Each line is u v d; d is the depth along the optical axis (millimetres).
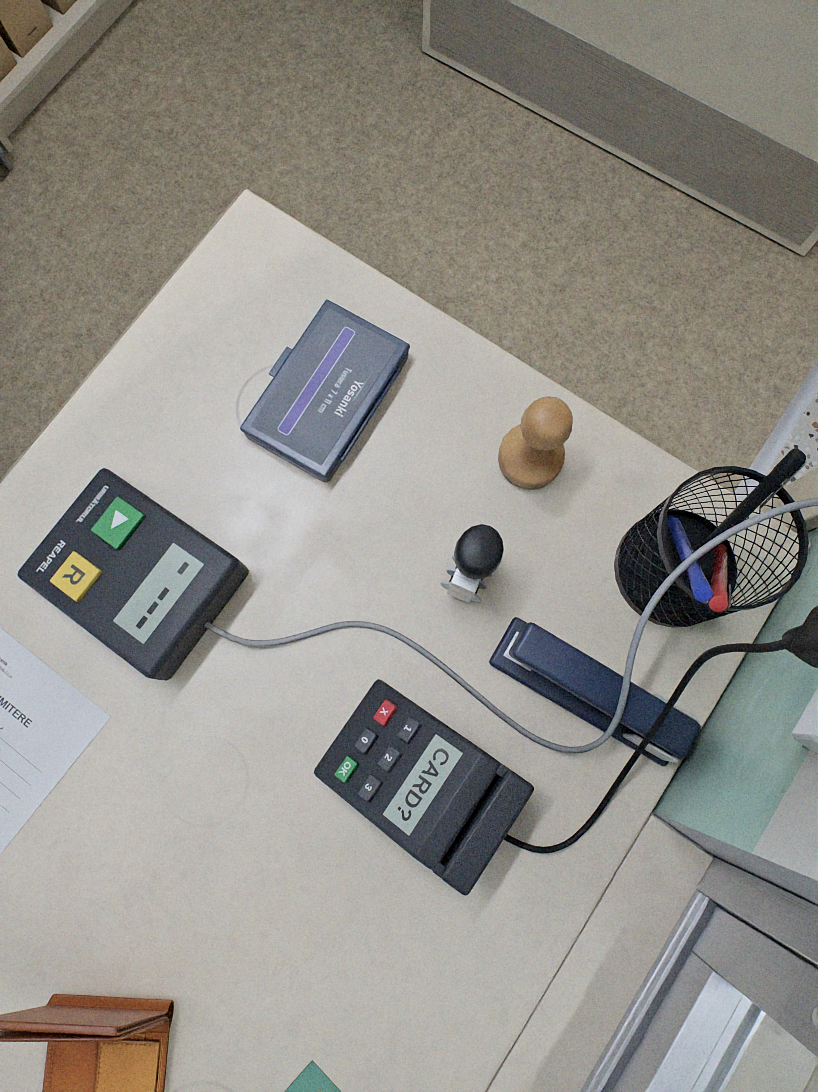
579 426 534
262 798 483
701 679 498
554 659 448
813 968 345
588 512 521
